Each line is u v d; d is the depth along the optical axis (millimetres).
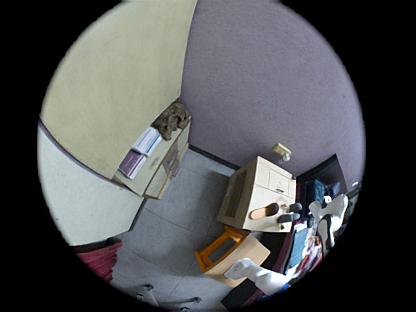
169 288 300
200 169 1183
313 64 166
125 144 382
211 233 837
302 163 696
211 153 1192
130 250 526
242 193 691
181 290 307
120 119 299
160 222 808
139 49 192
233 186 917
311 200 490
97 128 207
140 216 785
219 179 1163
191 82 609
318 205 237
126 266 354
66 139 96
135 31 120
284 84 372
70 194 105
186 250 693
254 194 571
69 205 87
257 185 606
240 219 525
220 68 471
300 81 297
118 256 405
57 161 65
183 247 708
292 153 687
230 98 605
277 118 552
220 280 277
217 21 236
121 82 220
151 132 564
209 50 399
